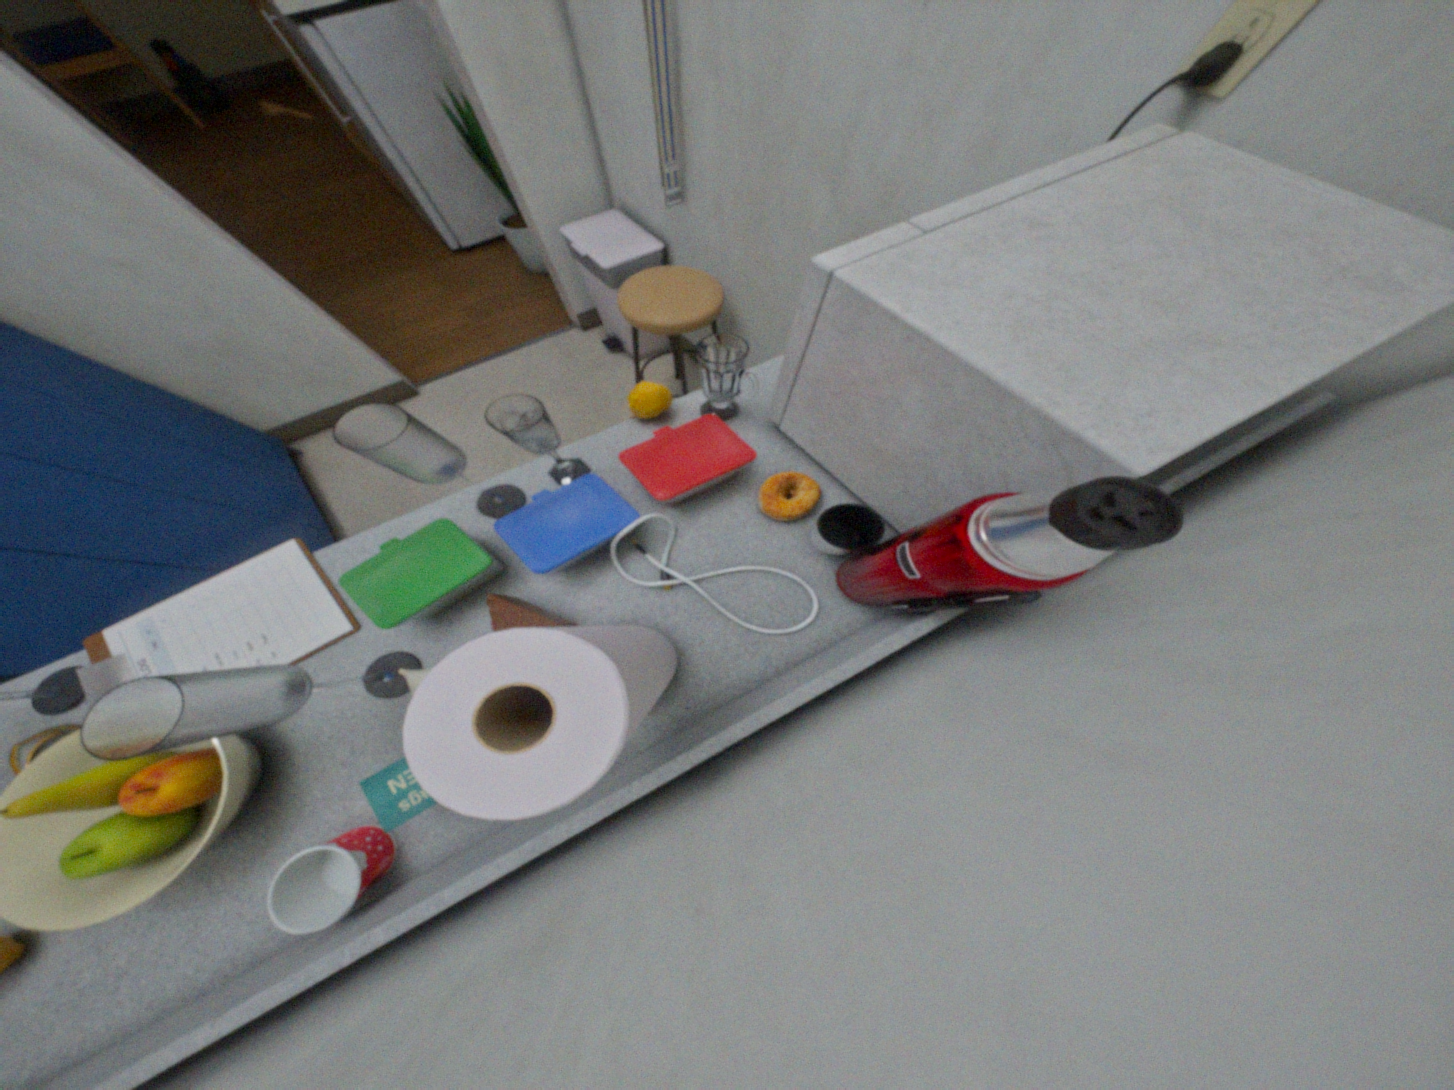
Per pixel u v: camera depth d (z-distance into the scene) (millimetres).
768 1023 122
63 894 343
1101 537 179
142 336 1147
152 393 1175
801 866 181
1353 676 136
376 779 349
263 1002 280
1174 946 93
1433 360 393
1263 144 386
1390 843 92
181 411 1220
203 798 370
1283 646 164
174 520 944
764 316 1173
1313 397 442
